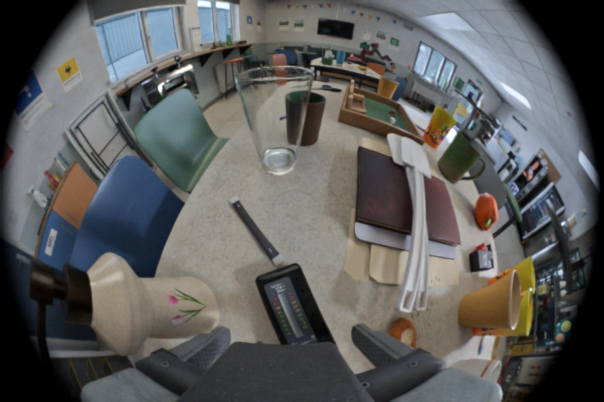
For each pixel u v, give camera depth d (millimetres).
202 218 188
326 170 241
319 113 215
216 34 1243
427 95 2808
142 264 241
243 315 130
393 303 138
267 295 128
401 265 161
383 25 1560
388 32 1702
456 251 167
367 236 176
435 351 84
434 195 205
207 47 1237
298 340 106
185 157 553
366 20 1601
